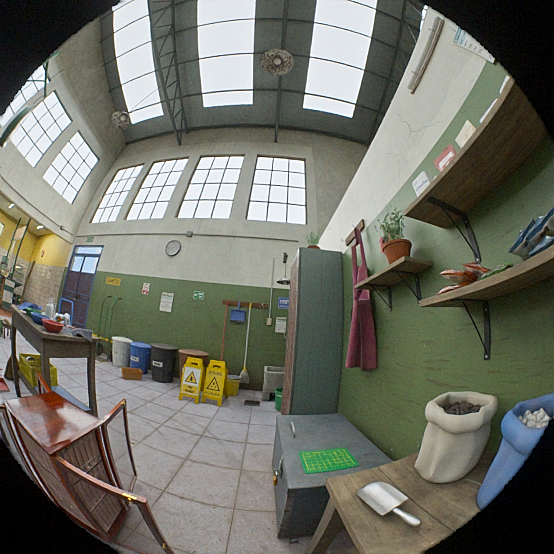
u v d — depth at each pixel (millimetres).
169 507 339
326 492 367
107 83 2155
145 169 4198
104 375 1793
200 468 772
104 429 352
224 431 1376
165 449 870
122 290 3194
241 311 3168
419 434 449
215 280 3331
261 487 670
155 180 4153
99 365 2066
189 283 3297
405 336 757
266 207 3927
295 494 367
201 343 3004
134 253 3435
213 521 328
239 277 3362
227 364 2924
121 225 3637
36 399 183
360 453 555
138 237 3546
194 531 223
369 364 972
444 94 292
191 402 1918
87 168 3379
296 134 4700
